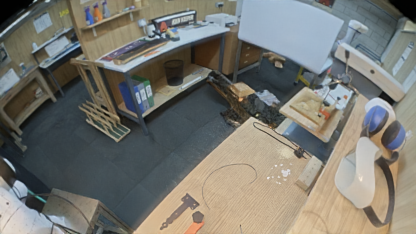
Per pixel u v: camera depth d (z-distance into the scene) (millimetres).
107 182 1782
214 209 777
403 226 259
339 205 296
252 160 853
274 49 1459
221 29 1401
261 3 973
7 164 283
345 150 336
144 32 1272
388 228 307
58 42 1463
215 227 757
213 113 2093
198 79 2002
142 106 1705
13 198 274
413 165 287
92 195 1738
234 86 1657
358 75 533
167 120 2035
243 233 756
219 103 2155
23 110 1891
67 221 840
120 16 911
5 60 842
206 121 2047
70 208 859
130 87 1303
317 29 958
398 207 300
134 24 1102
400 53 529
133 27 1129
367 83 532
